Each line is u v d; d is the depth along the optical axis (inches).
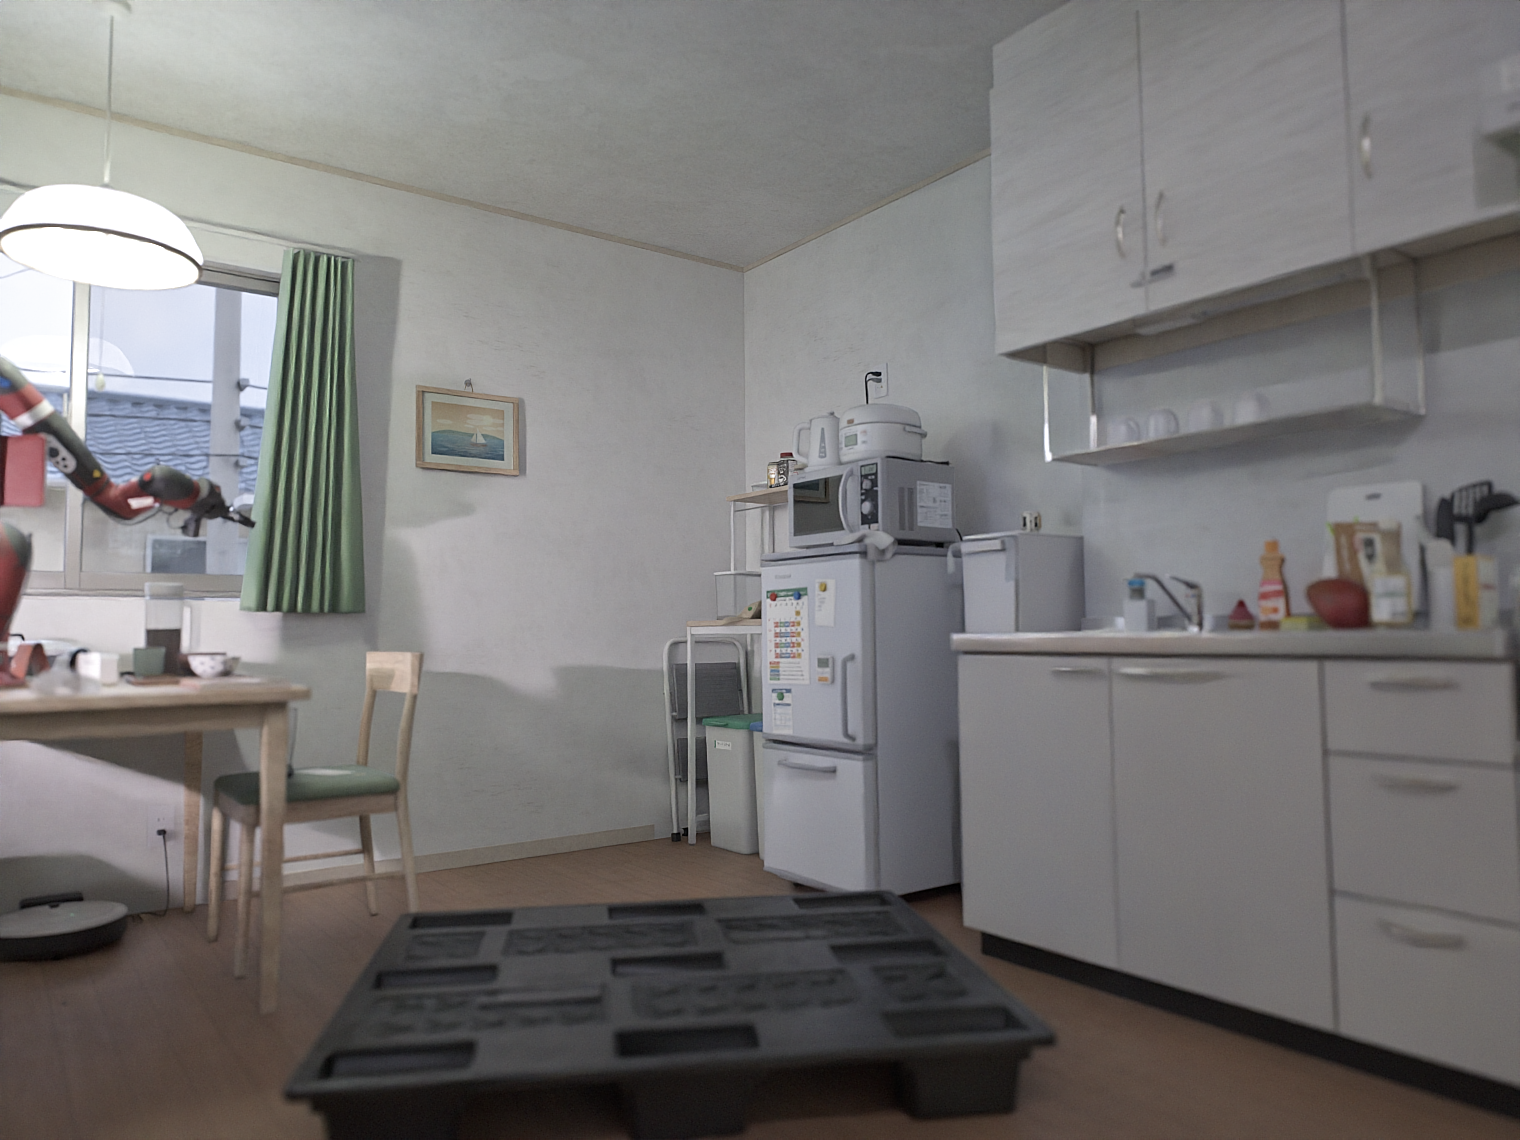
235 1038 83.96
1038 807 95.99
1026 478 130.66
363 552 138.53
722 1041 70.85
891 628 122.41
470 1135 67.29
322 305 133.81
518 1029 70.10
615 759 160.95
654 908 102.37
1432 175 77.29
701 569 172.34
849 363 158.17
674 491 170.11
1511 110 67.26
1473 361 87.62
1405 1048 70.99
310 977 98.86
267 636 132.77
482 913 99.95
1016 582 114.14
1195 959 83.29
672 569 169.02
